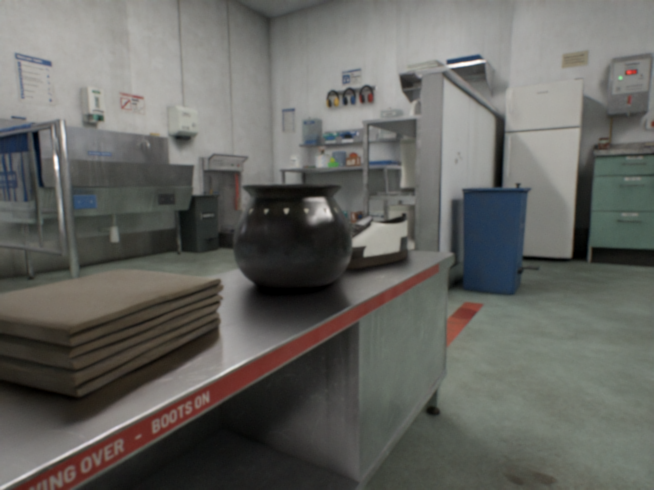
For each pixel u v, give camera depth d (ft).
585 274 9.880
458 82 8.173
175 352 1.549
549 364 4.927
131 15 12.520
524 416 3.822
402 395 2.983
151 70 13.195
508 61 13.325
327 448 2.525
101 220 12.113
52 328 1.194
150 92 13.211
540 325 6.307
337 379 2.427
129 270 1.927
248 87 16.959
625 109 11.405
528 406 3.994
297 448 2.649
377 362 2.568
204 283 1.684
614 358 5.077
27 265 9.947
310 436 2.583
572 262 11.439
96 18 11.651
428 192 7.798
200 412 1.296
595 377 4.581
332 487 2.392
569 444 3.401
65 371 1.226
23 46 10.204
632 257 10.882
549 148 11.224
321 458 2.558
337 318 1.999
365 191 8.666
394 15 15.031
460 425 3.689
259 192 2.392
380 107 15.714
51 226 10.983
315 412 2.540
